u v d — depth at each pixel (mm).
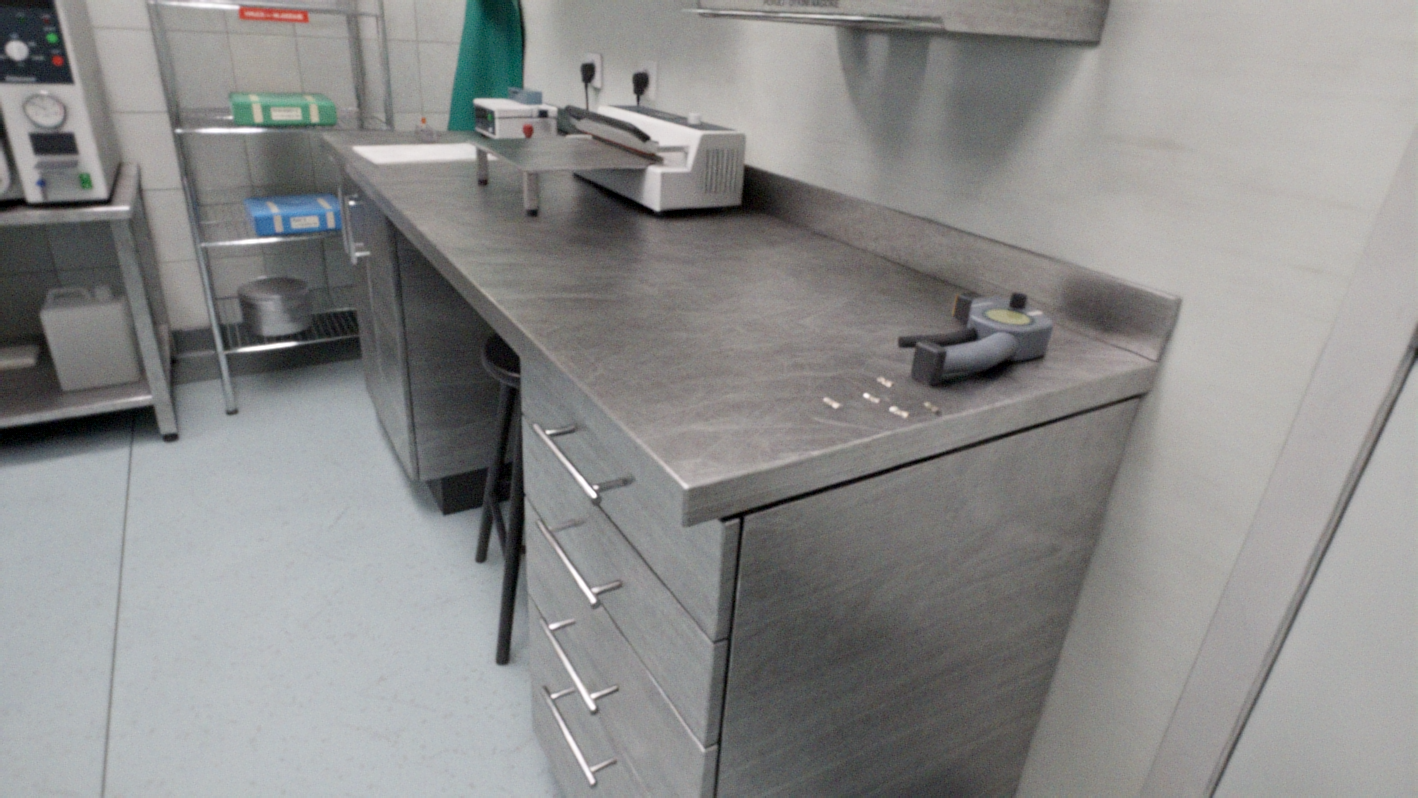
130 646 1594
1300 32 766
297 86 2735
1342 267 767
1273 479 843
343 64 2781
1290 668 867
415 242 1304
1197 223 873
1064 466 905
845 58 1294
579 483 806
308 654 1605
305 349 2990
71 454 2227
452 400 1956
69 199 1985
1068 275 1000
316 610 1721
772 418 731
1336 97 750
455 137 2171
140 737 1402
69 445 2269
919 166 1197
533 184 1369
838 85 1318
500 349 1548
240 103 2216
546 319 930
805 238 1366
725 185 1488
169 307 2786
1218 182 849
